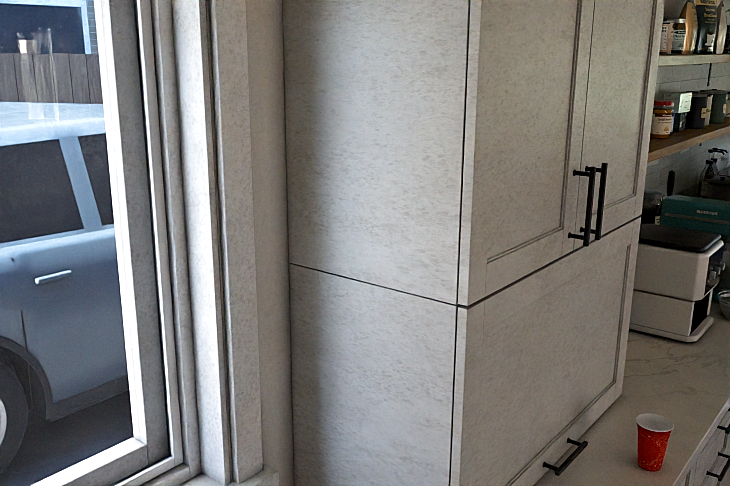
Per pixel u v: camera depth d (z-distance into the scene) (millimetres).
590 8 1350
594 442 1721
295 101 1305
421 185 1172
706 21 2918
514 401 1404
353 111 1227
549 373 1526
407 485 1331
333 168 1282
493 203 1194
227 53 1179
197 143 1212
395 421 1316
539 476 1562
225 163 1215
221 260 1268
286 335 1438
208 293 1279
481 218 1154
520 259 1296
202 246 1262
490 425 1335
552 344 1511
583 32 1344
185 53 1183
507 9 1121
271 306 1389
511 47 1152
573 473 1596
